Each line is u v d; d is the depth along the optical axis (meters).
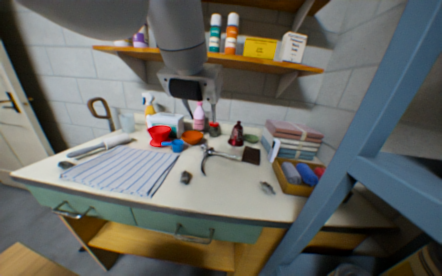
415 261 0.176
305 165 0.469
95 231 0.591
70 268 0.661
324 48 0.620
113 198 0.308
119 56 0.530
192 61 0.165
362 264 0.276
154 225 0.368
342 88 0.551
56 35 0.662
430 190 0.087
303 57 0.647
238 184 0.412
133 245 0.580
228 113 0.804
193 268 0.765
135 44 0.524
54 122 0.921
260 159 0.584
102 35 0.073
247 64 0.530
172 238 0.638
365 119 0.135
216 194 0.363
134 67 0.630
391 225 0.305
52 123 0.926
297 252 0.242
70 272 0.208
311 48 0.625
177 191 0.355
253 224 0.310
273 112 0.782
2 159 0.934
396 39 0.109
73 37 0.663
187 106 0.295
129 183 0.347
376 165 0.121
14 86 0.643
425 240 0.236
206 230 0.357
